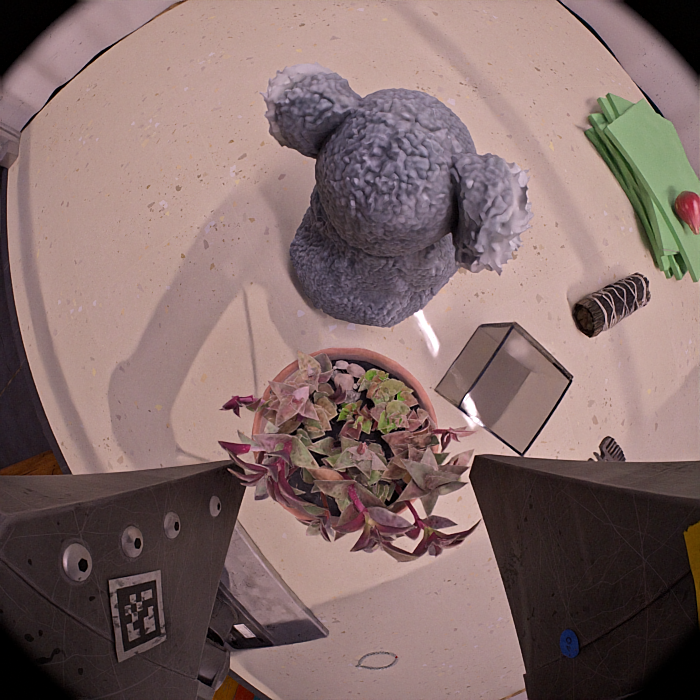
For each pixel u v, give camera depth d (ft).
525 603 0.180
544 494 0.190
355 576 1.068
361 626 1.088
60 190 0.986
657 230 0.834
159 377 1.030
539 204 0.974
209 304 1.012
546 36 0.899
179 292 1.011
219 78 0.952
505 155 0.964
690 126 0.729
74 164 0.977
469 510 1.045
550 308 0.997
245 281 1.006
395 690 1.130
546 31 0.895
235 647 1.029
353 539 1.056
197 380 1.028
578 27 0.875
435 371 1.016
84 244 1.002
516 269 0.992
